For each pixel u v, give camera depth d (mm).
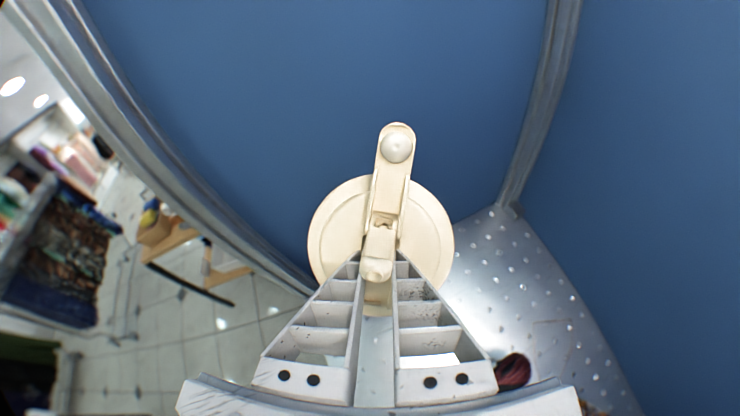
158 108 149
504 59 267
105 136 105
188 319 1211
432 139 337
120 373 840
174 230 741
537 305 422
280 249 388
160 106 149
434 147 351
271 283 1344
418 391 54
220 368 997
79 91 68
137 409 676
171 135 175
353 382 68
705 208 102
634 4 104
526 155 421
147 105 140
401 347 81
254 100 198
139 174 148
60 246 645
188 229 729
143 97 132
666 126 139
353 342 75
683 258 140
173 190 189
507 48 253
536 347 367
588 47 208
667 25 80
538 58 281
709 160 88
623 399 205
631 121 194
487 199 571
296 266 446
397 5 178
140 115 132
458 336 78
